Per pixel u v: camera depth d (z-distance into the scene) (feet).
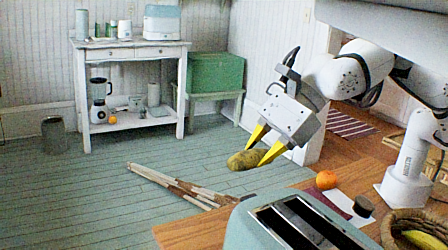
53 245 4.733
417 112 2.390
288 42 8.192
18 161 7.058
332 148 9.404
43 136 7.473
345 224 1.387
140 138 9.032
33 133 8.414
